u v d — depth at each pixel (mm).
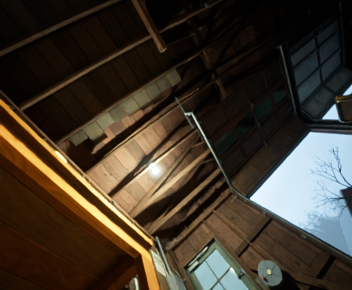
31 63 1829
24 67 1809
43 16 1789
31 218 537
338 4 4176
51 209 559
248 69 4730
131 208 2844
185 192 3787
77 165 2297
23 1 1690
